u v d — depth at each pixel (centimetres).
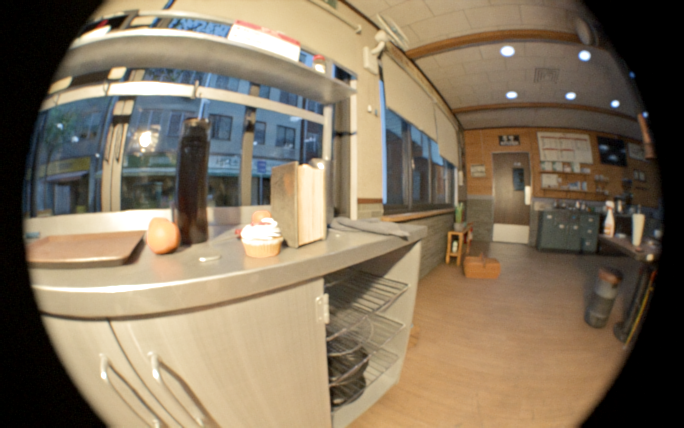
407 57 182.8
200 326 18.2
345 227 57.2
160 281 14.7
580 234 184.8
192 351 16.6
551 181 253.1
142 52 22.8
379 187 145.4
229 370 20.0
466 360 81.3
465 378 67.4
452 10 94.9
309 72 60.6
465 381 65.2
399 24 132.1
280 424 24.7
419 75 207.1
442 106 273.3
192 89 45.6
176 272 18.0
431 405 55.8
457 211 261.6
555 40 56.7
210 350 18.6
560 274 148.8
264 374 24.1
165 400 10.5
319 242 39.4
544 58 94.8
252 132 82.9
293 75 61.8
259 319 24.5
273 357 25.7
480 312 129.8
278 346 26.5
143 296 12.4
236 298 22.3
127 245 22.8
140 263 17.7
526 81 156.7
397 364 66.6
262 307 24.9
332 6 98.3
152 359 11.4
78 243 14.1
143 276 14.5
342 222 59.2
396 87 156.2
